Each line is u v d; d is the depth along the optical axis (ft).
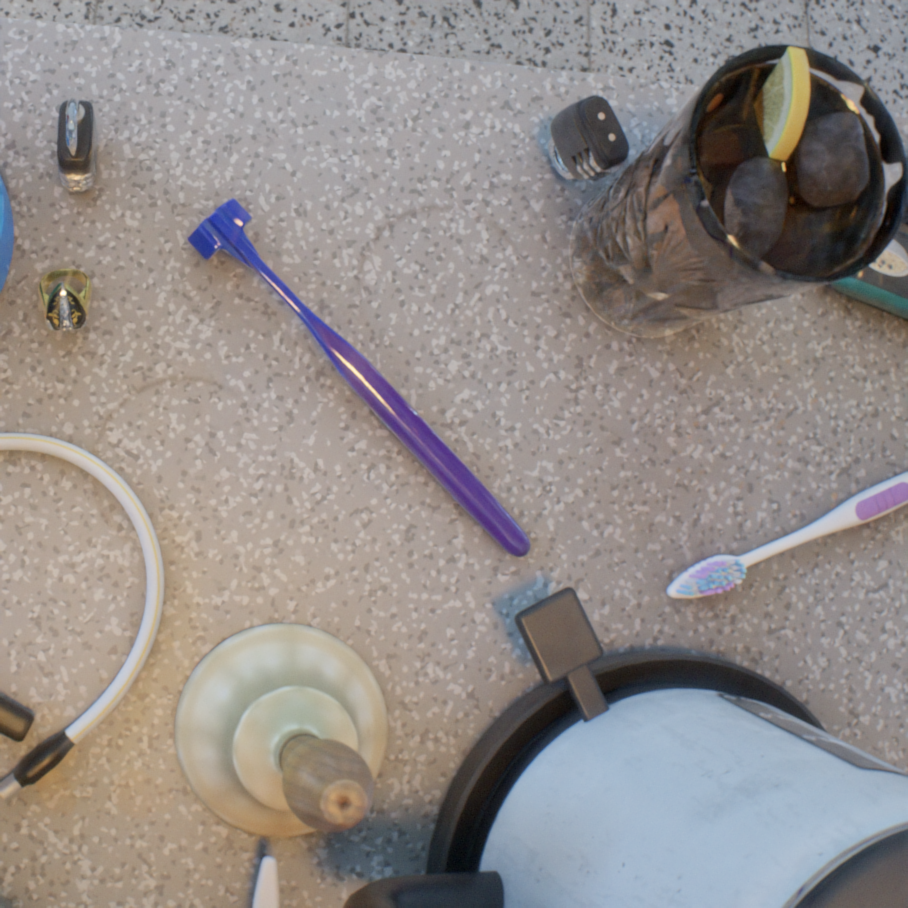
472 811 1.511
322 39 5.000
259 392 1.692
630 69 4.990
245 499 1.660
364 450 1.676
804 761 1.130
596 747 1.388
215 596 1.631
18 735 1.551
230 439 1.678
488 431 1.683
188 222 1.744
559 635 1.492
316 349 1.706
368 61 1.801
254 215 1.747
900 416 1.690
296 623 1.624
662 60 5.001
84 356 1.701
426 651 1.616
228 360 1.702
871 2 5.083
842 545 1.648
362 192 1.757
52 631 1.619
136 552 1.643
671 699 1.436
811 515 1.658
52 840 1.557
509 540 1.621
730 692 1.553
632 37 5.022
